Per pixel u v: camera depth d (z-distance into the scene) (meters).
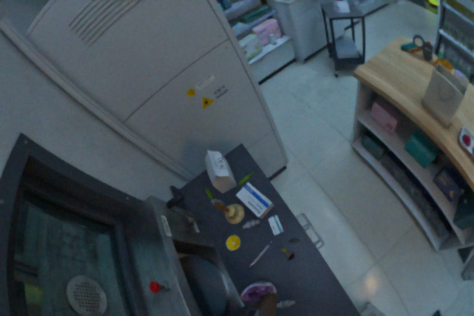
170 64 0.682
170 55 0.656
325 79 1.991
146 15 0.509
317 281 0.499
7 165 0.200
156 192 0.751
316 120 1.809
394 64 0.741
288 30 1.961
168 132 0.900
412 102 0.616
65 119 0.460
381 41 1.848
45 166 0.319
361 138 1.411
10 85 0.253
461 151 0.389
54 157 0.351
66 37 0.409
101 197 0.470
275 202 0.704
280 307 0.483
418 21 1.625
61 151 0.389
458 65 0.746
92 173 0.471
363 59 1.587
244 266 0.632
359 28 2.144
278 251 0.610
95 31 0.455
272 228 0.645
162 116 0.827
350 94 1.753
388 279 0.876
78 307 0.232
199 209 0.834
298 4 1.587
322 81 1.997
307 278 0.519
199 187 0.892
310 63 2.215
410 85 0.648
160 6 0.507
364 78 0.803
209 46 0.697
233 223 0.731
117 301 0.420
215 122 0.988
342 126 1.647
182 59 0.689
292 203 1.549
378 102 0.944
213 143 1.084
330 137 1.659
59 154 0.377
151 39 0.580
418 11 1.691
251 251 0.651
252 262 0.622
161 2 0.498
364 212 1.228
